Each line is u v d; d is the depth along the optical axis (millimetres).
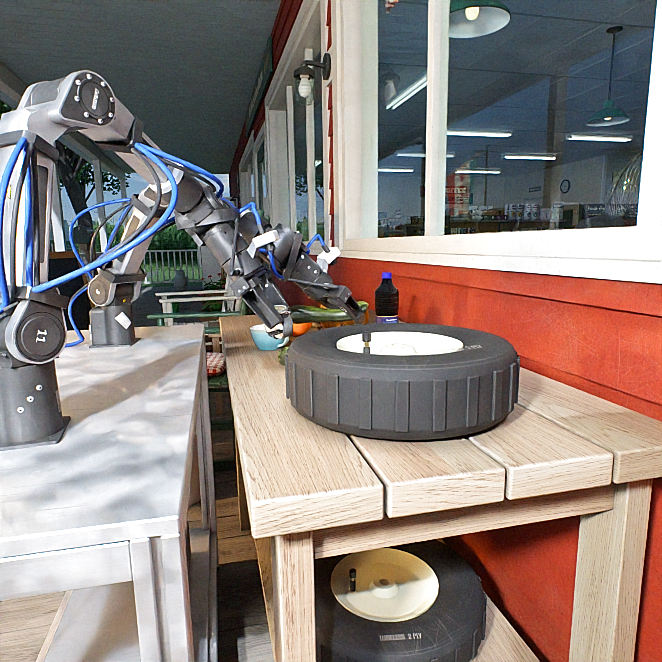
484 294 1152
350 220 2276
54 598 1413
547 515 649
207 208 786
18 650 1232
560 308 904
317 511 491
